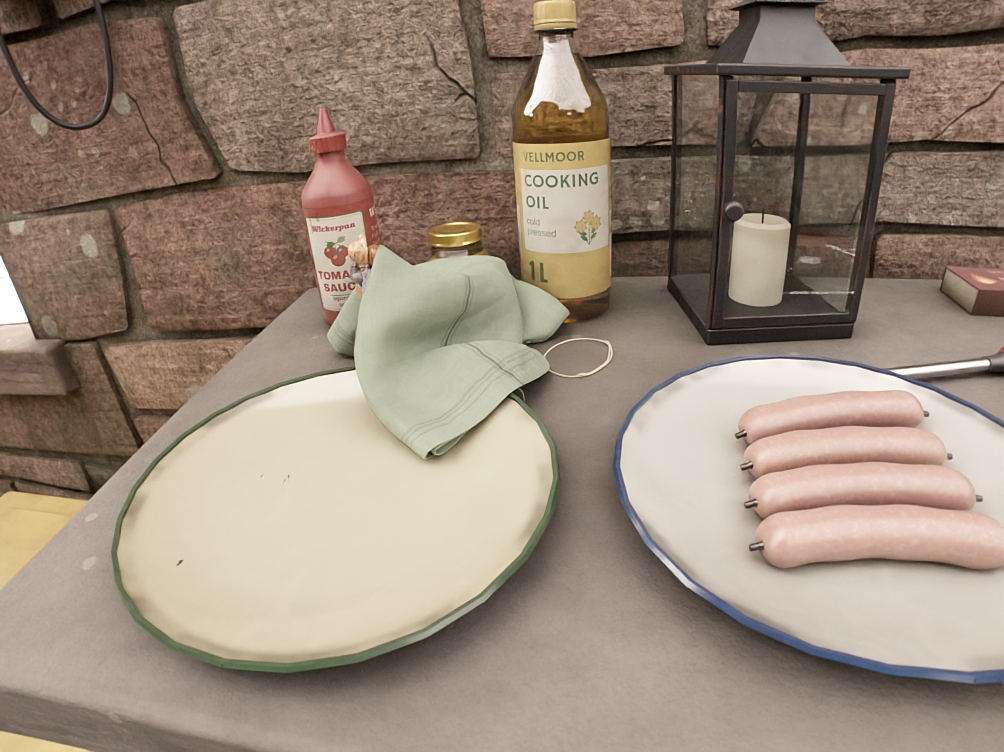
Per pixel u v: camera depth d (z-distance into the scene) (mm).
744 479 286
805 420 294
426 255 630
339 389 388
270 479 321
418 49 519
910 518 213
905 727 165
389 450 339
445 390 356
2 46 492
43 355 742
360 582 249
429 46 516
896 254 541
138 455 359
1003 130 465
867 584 215
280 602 237
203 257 667
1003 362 343
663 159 537
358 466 327
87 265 691
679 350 429
